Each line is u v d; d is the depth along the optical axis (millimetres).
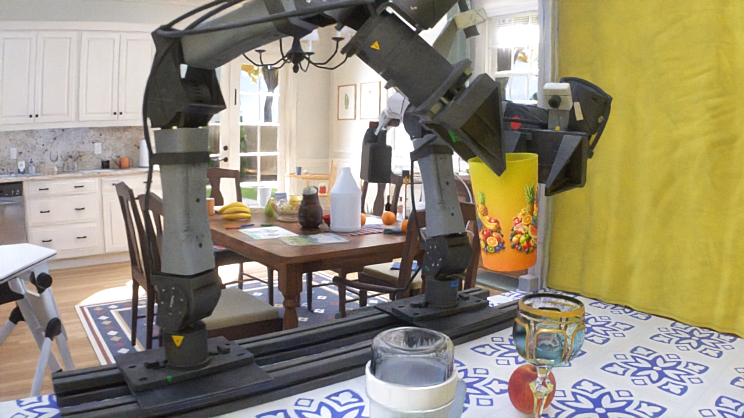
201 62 617
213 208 3040
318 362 786
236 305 2335
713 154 976
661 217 1094
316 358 802
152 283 679
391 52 524
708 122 976
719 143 965
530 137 706
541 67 1260
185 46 611
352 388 789
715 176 979
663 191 1085
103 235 4754
